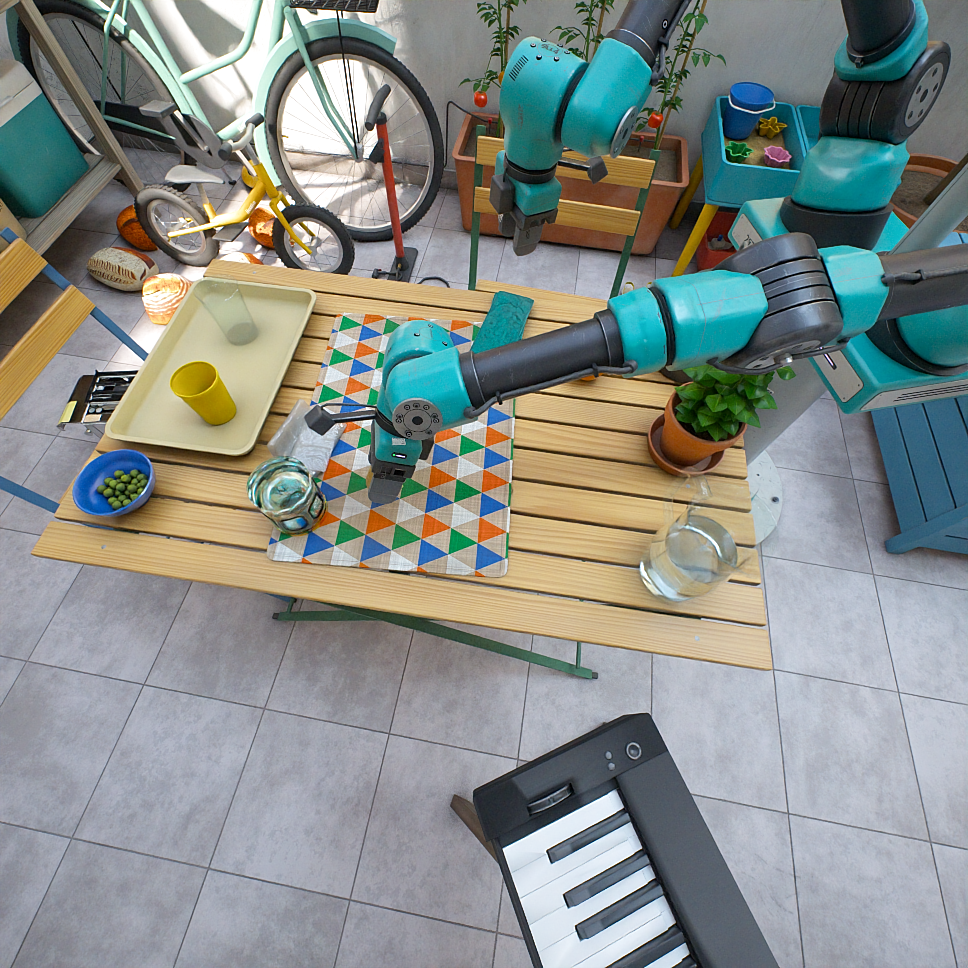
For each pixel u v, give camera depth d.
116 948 1.026
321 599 0.671
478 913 1.067
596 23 1.706
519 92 0.524
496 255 2.098
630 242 1.183
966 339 0.682
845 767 1.217
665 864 0.522
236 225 1.886
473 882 1.092
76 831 1.119
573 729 1.242
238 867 1.095
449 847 1.121
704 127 1.923
